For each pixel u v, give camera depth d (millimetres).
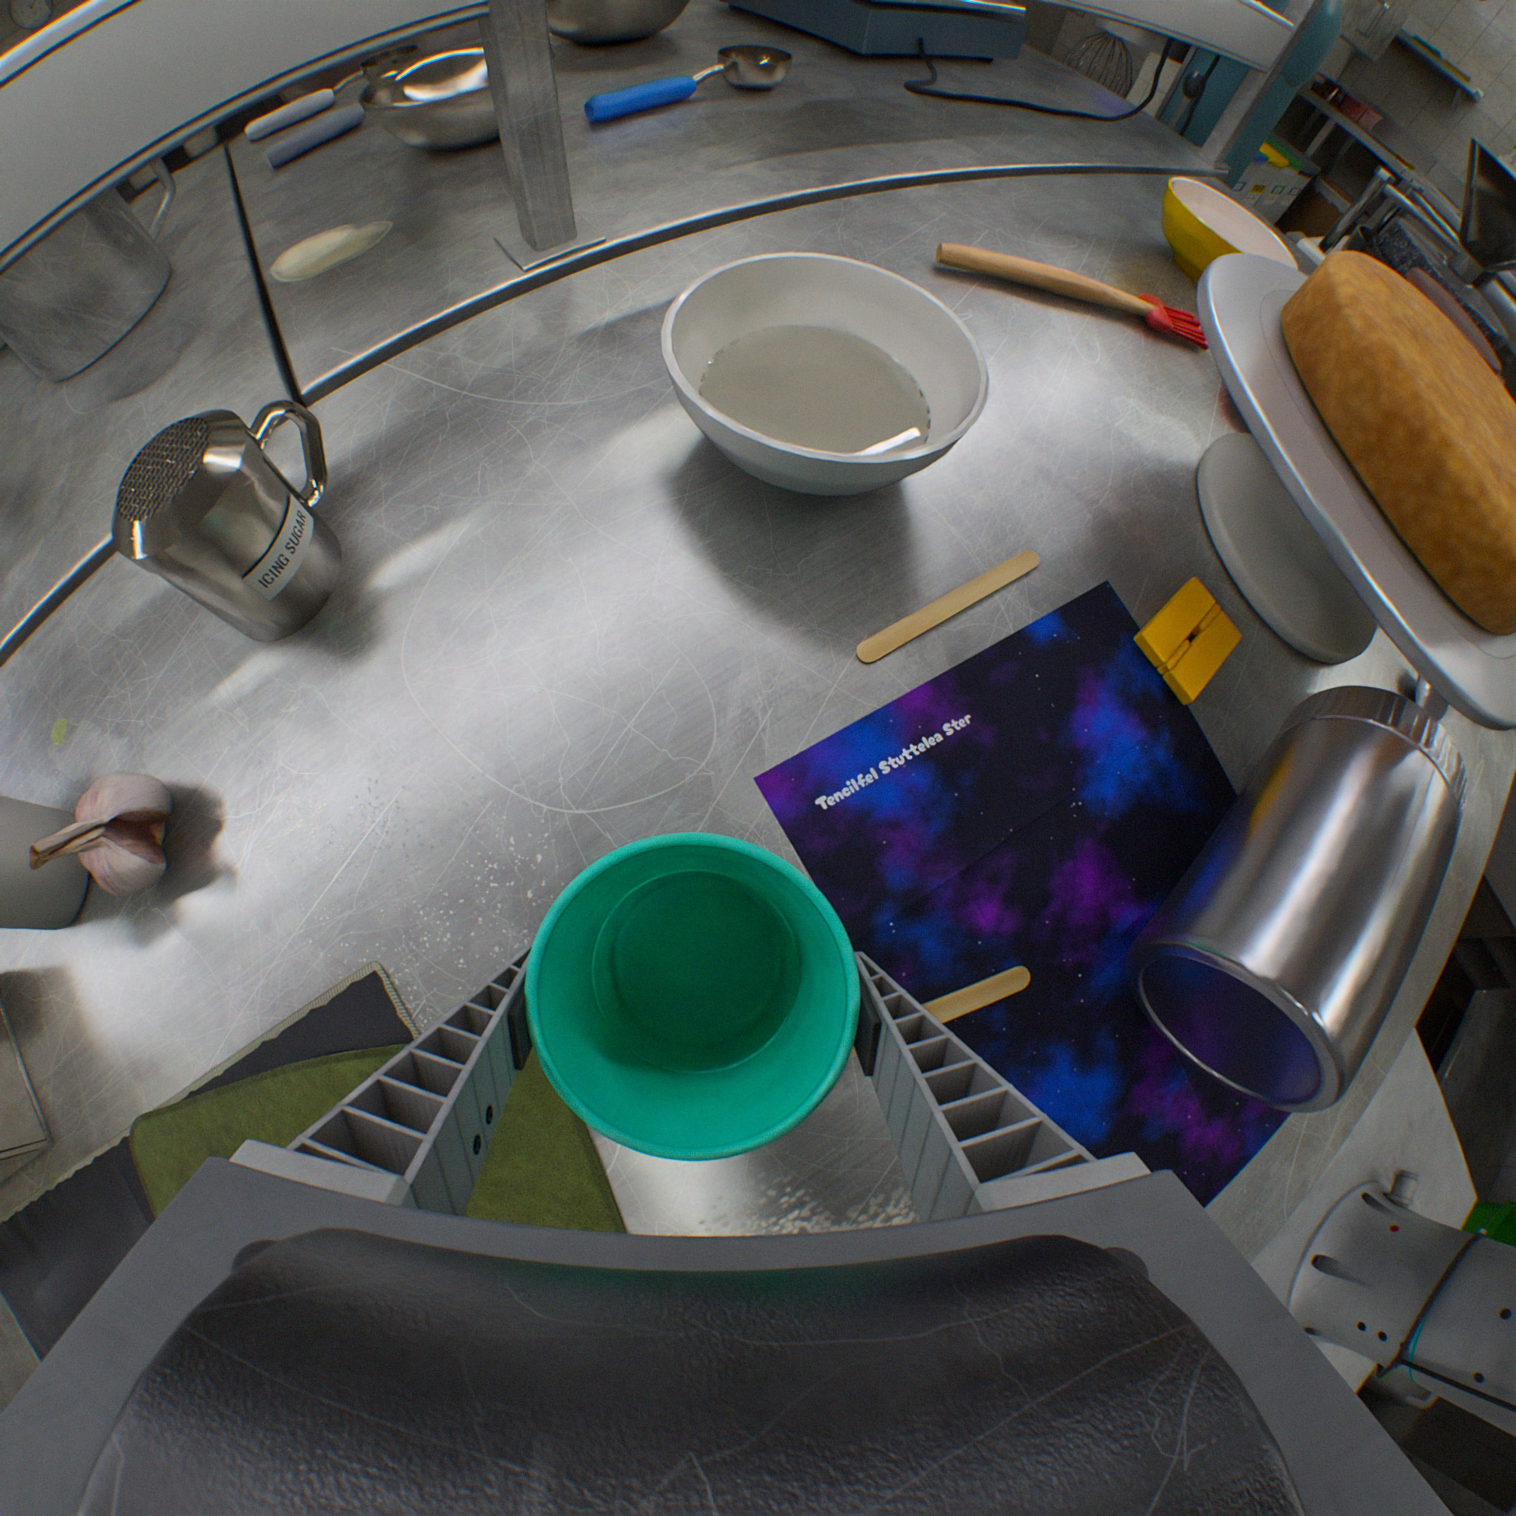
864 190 372
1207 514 294
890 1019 123
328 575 243
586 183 342
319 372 284
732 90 405
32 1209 152
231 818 222
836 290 259
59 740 219
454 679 244
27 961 190
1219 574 291
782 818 240
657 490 273
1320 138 1433
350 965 213
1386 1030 233
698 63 426
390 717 238
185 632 240
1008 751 253
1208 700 269
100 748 222
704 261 320
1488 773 284
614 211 332
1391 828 153
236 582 196
